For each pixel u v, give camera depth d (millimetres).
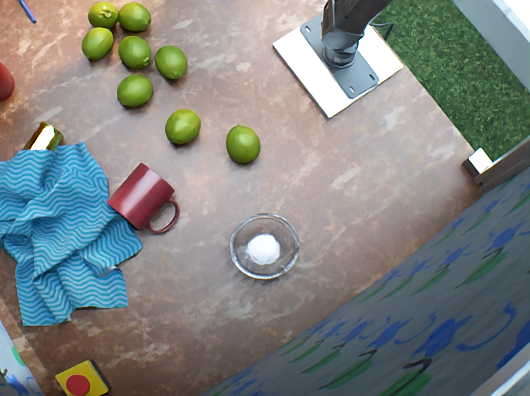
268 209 1070
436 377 267
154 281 1004
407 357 351
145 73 1212
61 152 1127
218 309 976
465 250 617
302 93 1184
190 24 1266
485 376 219
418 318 452
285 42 1224
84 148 1113
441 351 310
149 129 1152
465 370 247
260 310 974
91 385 856
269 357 871
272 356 861
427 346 344
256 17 1271
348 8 1026
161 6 1288
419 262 818
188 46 1240
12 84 1189
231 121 1158
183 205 1077
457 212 1049
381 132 1138
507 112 1926
